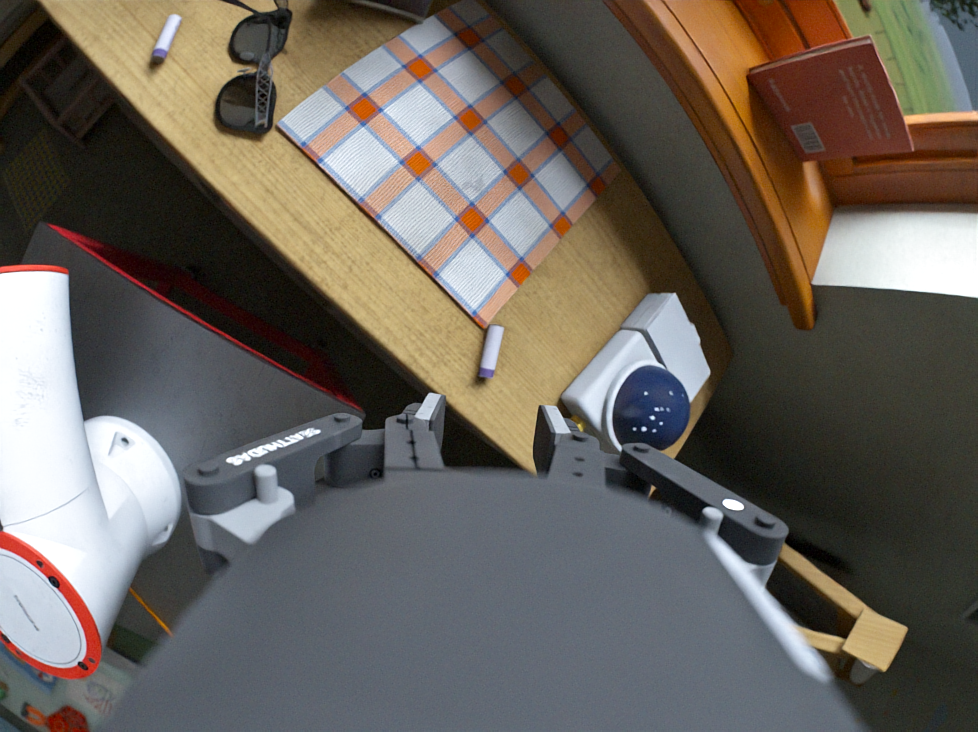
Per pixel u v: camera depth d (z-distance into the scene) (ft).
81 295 0.858
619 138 1.443
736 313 1.798
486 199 1.223
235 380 1.137
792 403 1.965
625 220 1.484
